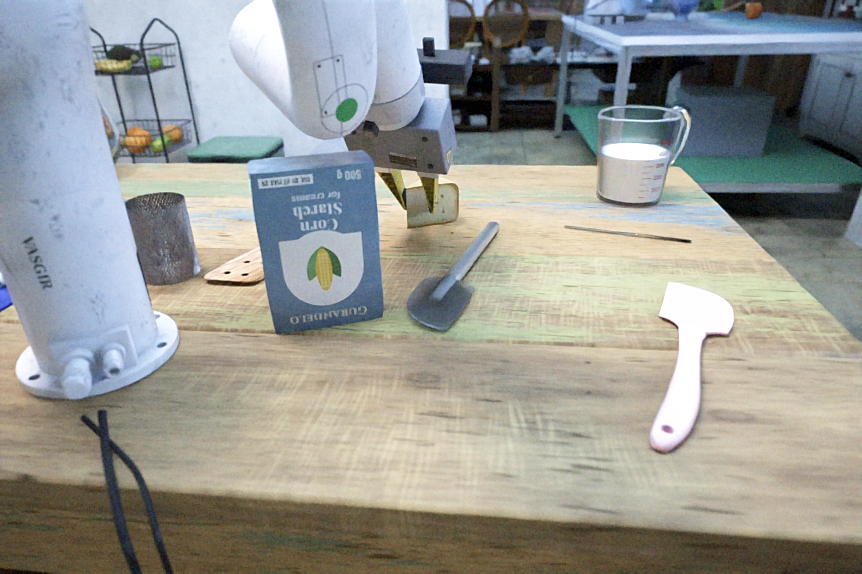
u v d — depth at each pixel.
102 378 0.462
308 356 0.494
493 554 0.423
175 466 0.384
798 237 2.617
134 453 0.396
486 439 0.398
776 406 0.421
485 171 0.968
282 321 0.520
